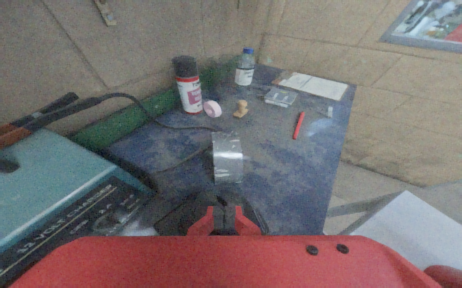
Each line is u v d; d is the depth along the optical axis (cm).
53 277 7.7
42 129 24.7
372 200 50.5
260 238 10.3
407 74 78.3
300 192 37.8
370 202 51.0
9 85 26.2
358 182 130.8
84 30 29.9
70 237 20.8
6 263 15.7
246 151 46.1
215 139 30.1
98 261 8.6
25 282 7.5
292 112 61.1
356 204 56.0
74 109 26.5
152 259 8.7
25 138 23.3
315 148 48.2
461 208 118.9
